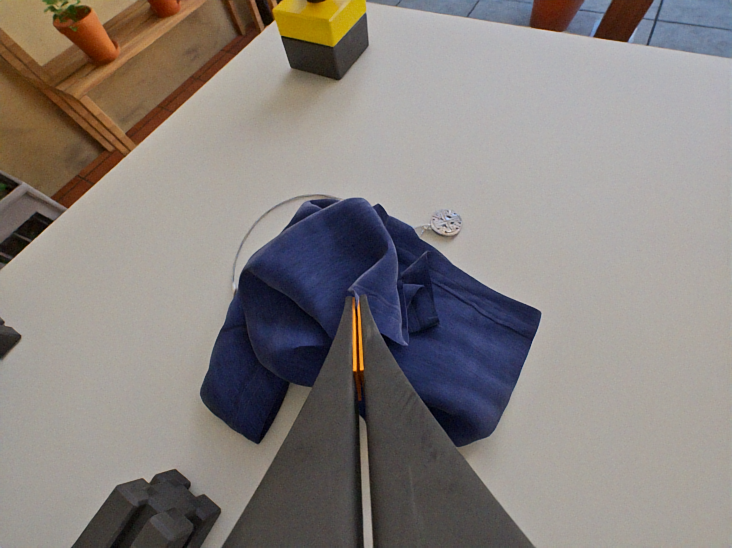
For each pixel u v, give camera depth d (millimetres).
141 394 193
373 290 155
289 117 295
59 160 1501
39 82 1225
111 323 217
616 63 279
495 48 308
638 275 192
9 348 215
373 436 76
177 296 221
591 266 198
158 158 289
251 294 185
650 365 170
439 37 326
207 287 222
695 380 164
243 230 241
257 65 340
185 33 1750
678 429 156
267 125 293
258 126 294
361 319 130
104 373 201
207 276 226
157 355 203
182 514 141
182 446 177
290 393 183
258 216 246
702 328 175
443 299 184
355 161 261
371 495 64
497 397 161
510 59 298
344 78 313
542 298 192
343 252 184
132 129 1702
